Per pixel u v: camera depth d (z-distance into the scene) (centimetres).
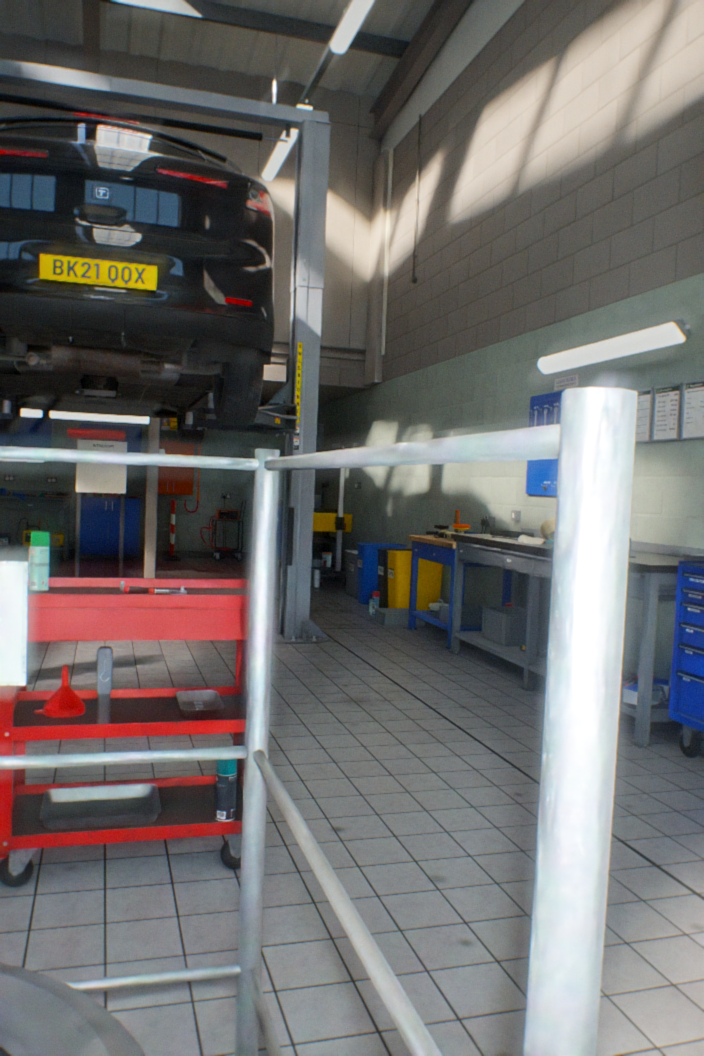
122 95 599.0
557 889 35.3
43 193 377.1
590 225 562.1
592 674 34.7
